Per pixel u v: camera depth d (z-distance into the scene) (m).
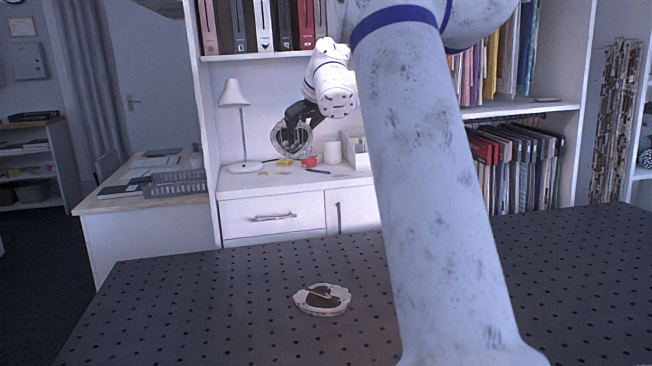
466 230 0.444
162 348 1.024
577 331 0.999
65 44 4.052
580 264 1.289
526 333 1.002
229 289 1.262
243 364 0.953
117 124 4.332
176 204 2.093
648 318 1.031
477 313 0.416
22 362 2.169
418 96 0.494
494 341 0.409
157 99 4.131
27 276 3.055
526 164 1.824
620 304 1.089
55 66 4.268
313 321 1.090
